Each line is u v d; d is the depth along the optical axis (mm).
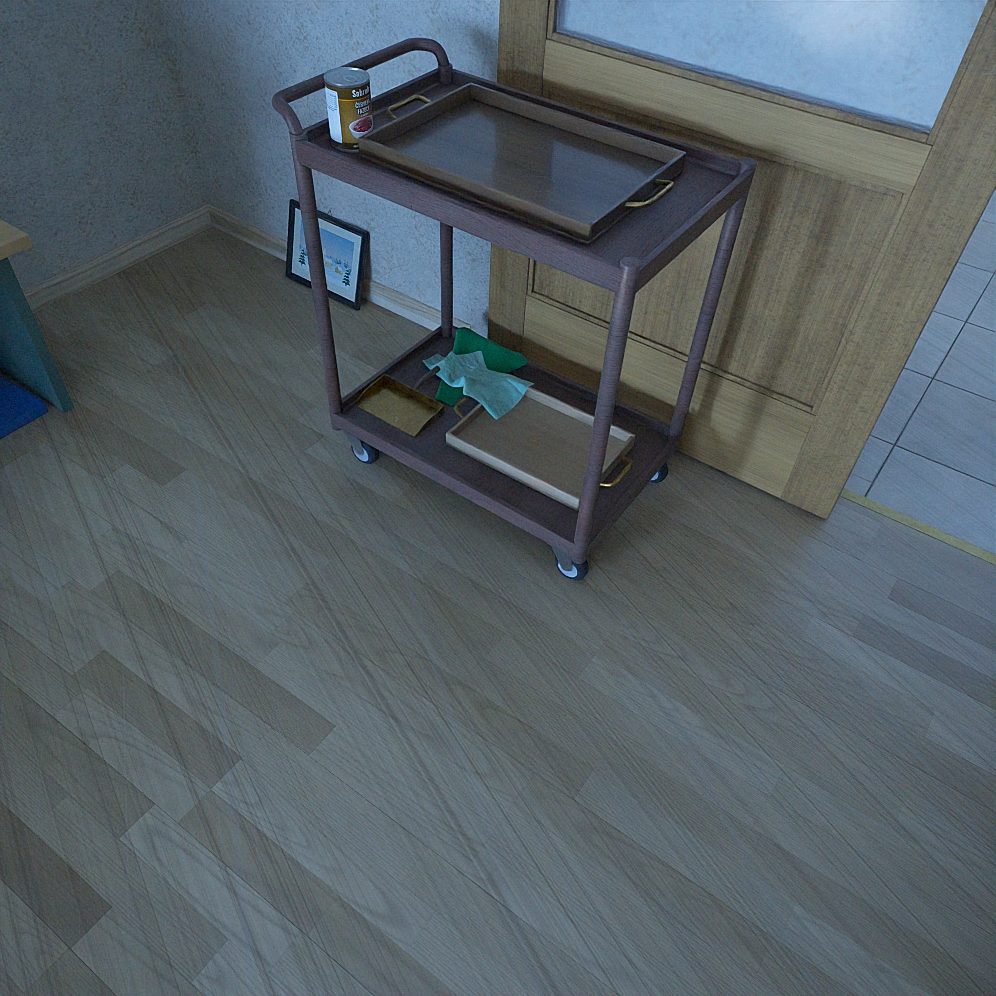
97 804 1386
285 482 1907
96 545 1758
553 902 1308
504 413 1897
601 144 1492
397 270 2298
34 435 1977
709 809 1421
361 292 2360
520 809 1406
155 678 1549
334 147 1450
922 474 2014
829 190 1476
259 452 1971
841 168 1430
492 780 1439
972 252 2748
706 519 1883
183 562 1736
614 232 1295
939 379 2275
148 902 1287
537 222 1293
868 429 1688
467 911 1294
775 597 1739
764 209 1562
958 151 1319
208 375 2158
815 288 1594
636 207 1300
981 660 1655
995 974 1273
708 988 1238
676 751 1491
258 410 2073
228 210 2590
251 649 1599
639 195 1337
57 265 2316
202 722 1492
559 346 2047
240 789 1411
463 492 1740
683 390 1763
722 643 1654
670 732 1516
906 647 1667
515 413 1904
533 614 1682
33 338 1881
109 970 1224
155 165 2426
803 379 1723
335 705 1524
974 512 1934
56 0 2027
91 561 1729
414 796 1414
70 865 1320
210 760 1444
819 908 1322
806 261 1573
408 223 2168
